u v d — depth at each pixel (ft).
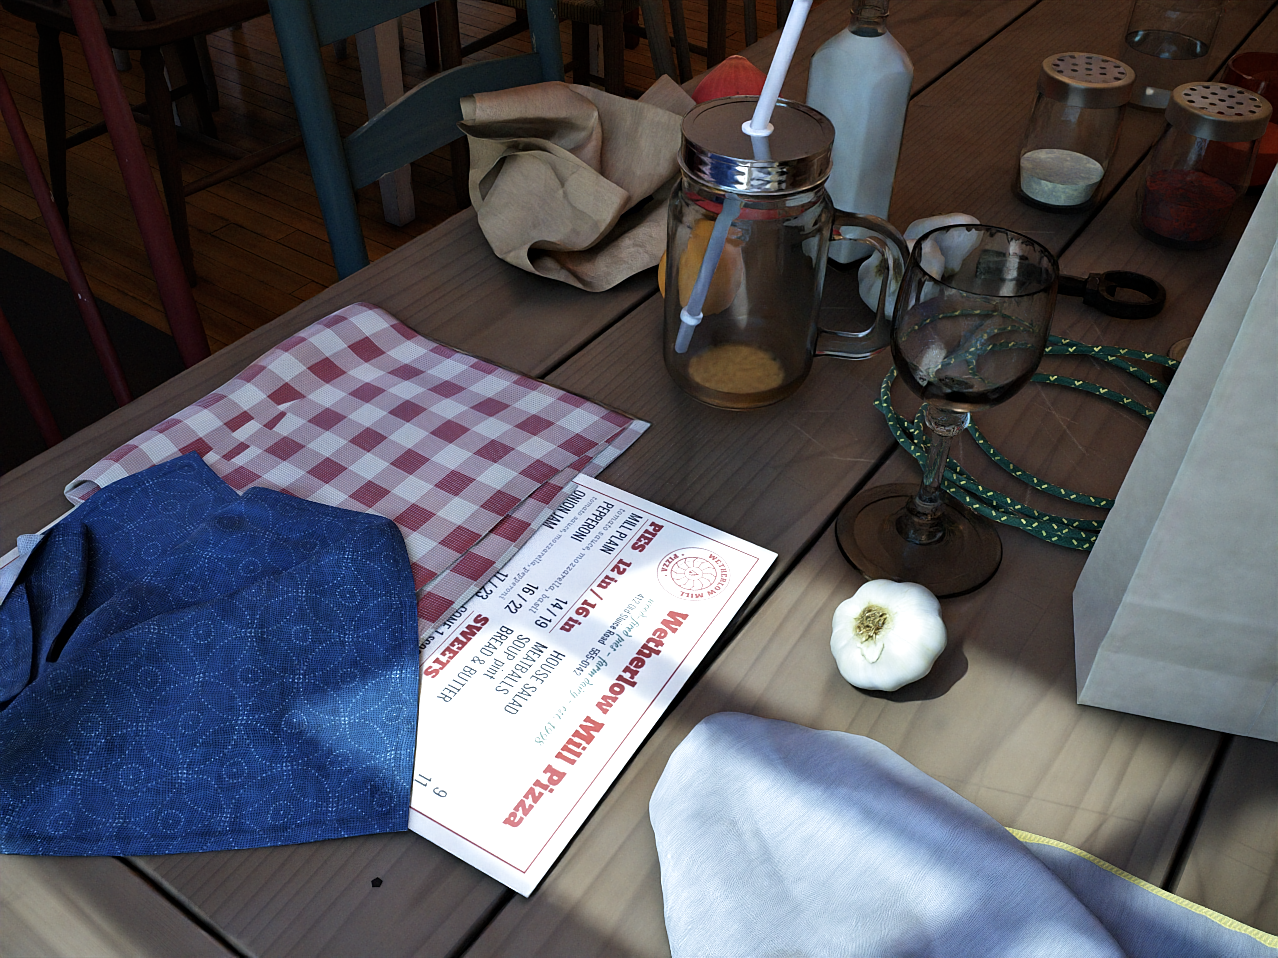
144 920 1.329
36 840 1.397
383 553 1.706
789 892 1.335
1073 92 2.451
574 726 1.530
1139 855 1.414
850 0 3.657
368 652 1.603
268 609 1.595
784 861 1.363
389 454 1.926
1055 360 2.198
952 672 1.624
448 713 1.544
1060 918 1.264
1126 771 1.505
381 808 1.429
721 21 7.245
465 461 1.912
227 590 1.680
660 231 2.370
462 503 1.832
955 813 1.370
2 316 3.018
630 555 1.767
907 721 1.559
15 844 1.392
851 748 1.472
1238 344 1.177
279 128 8.555
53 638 1.522
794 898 1.330
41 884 1.360
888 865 1.351
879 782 1.409
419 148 3.991
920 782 1.423
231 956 1.301
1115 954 1.222
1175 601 1.417
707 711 1.565
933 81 3.204
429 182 7.963
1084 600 1.694
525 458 1.916
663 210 2.405
